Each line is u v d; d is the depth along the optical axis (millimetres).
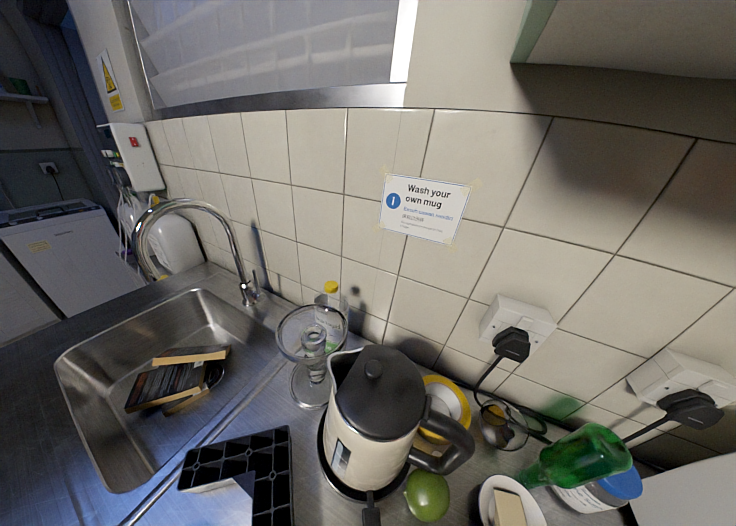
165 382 491
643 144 183
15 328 1109
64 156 1331
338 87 329
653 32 113
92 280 1363
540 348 341
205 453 279
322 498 271
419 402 215
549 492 287
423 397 222
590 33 133
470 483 298
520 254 292
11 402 292
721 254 182
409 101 270
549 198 247
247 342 659
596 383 318
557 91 199
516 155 243
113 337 482
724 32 100
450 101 249
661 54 130
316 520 250
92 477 241
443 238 336
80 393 376
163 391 471
